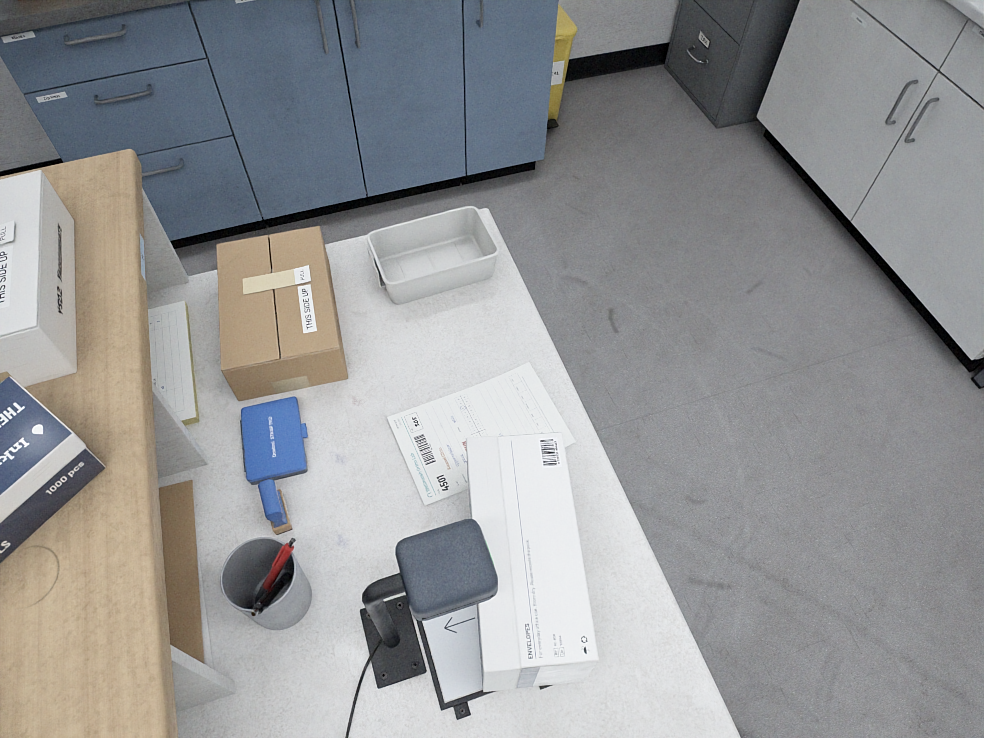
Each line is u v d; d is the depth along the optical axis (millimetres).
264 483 801
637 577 799
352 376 958
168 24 1675
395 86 2029
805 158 2423
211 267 2278
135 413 644
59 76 1683
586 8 2667
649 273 2281
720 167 2602
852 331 2150
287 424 891
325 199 2282
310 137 2074
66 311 688
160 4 1609
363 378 956
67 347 663
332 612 772
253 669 735
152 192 2042
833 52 2161
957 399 2006
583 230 2394
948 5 1734
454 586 581
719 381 2035
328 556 810
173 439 808
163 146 1935
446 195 2491
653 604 781
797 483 1846
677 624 768
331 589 787
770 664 1577
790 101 2417
